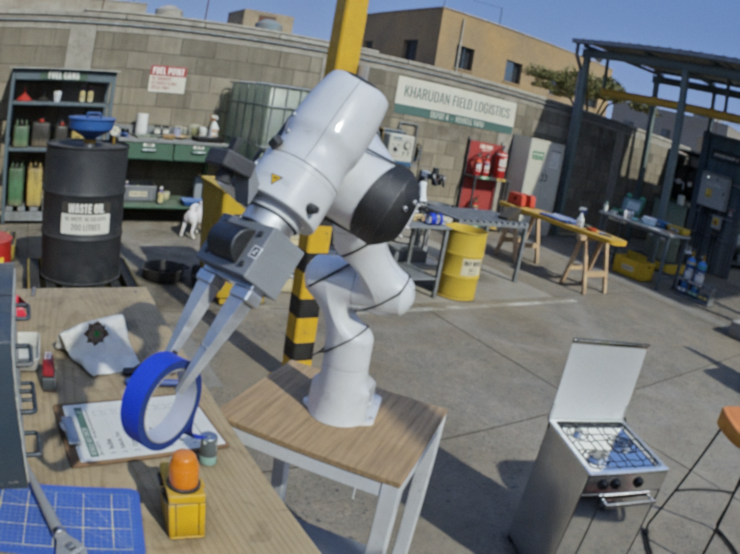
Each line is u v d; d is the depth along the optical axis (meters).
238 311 0.559
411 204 0.690
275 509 0.976
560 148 8.912
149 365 0.533
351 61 2.731
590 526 1.766
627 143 10.423
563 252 8.260
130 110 6.025
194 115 6.419
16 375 0.671
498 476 2.587
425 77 7.760
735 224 8.650
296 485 2.320
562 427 1.996
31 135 5.533
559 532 1.783
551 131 9.263
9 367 0.602
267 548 0.874
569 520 1.741
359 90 0.605
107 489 0.919
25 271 4.055
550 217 6.549
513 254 6.984
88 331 1.367
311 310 3.071
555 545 1.788
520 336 4.504
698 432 3.208
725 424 1.823
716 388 3.965
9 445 0.626
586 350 1.962
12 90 4.796
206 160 0.554
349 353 1.366
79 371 1.295
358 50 2.729
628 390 2.041
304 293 3.019
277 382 1.573
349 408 1.404
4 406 0.611
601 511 1.752
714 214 9.010
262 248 0.554
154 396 1.259
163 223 6.137
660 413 3.435
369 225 0.684
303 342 3.110
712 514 2.336
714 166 8.974
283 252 0.572
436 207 5.903
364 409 1.420
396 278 1.307
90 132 3.293
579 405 2.028
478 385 3.534
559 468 1.878
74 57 5.497
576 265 6.361
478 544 2.095
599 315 5.420
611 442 1.917
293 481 2.344
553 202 9.198
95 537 0.797
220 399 2.888
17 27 5.044
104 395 1.221
